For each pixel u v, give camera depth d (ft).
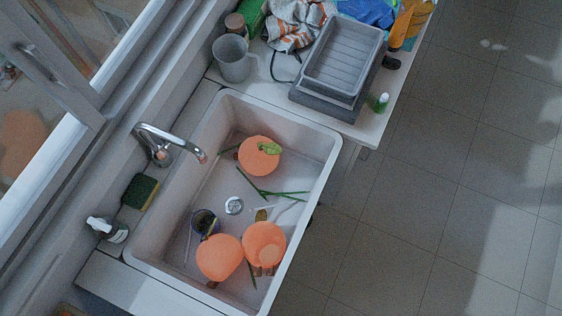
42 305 3.126
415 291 6.057
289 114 3.953
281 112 3.963
